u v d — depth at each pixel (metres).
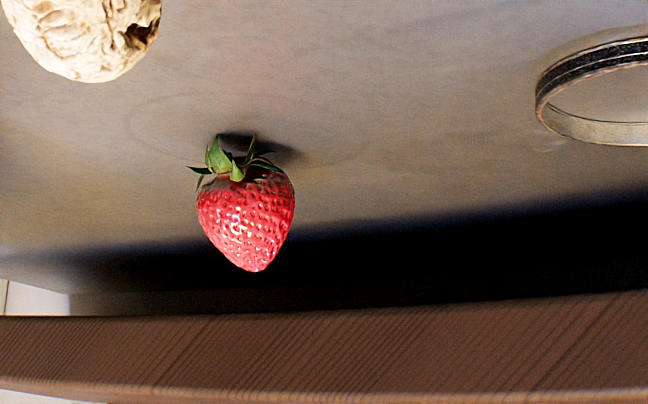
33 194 0.436
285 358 0.403
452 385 0.346
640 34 0.223
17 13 0.185
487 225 0.411
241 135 0.326
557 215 0.386
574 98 0.266
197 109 0.306
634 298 0.308
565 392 0.314
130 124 0.327
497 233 0.423
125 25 0.191
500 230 0.417
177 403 0.524
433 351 0.357
